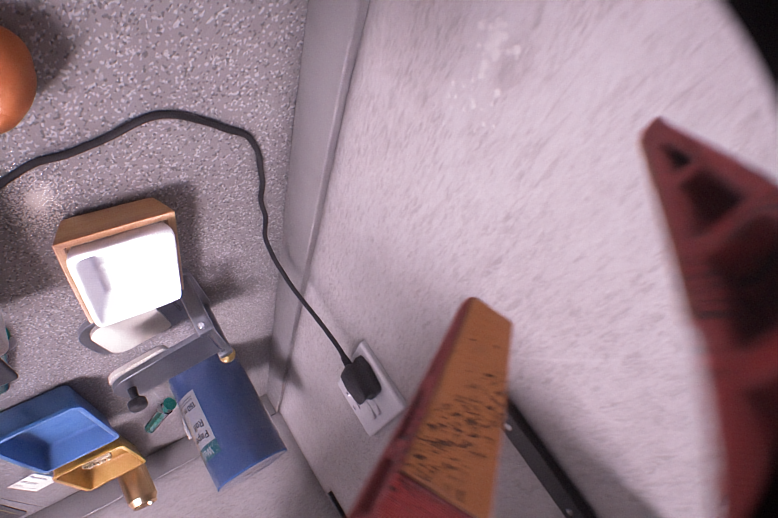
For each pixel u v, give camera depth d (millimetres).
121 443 689
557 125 184
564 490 257
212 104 315
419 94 249
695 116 135
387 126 286
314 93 329
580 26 157
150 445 894
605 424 222
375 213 341
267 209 463
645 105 149
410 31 235
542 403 260
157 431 846
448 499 61
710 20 116
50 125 250
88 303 338
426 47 230
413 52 240
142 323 474
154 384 468
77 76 237
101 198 322
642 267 174
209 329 430
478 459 67
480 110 217
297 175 415
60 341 430
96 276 351
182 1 239
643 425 201
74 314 411
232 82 309
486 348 84
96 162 294
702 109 132
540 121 190
